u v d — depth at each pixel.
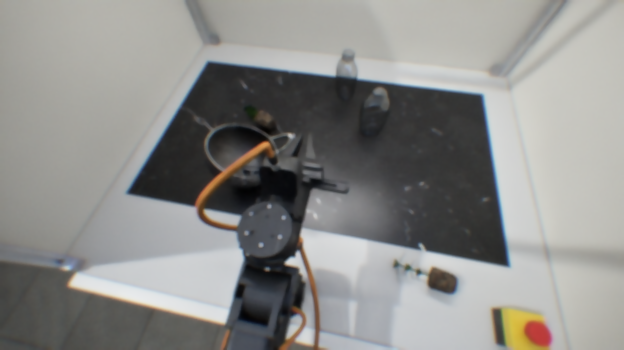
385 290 0.532
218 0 0.815
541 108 0.652
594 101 0.510
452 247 0.570
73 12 0.517
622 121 0.450
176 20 0.795
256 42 0.927
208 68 0.882
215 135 0.611
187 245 0.587
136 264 0.568
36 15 0.461
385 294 0.528
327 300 0.525
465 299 0.520
